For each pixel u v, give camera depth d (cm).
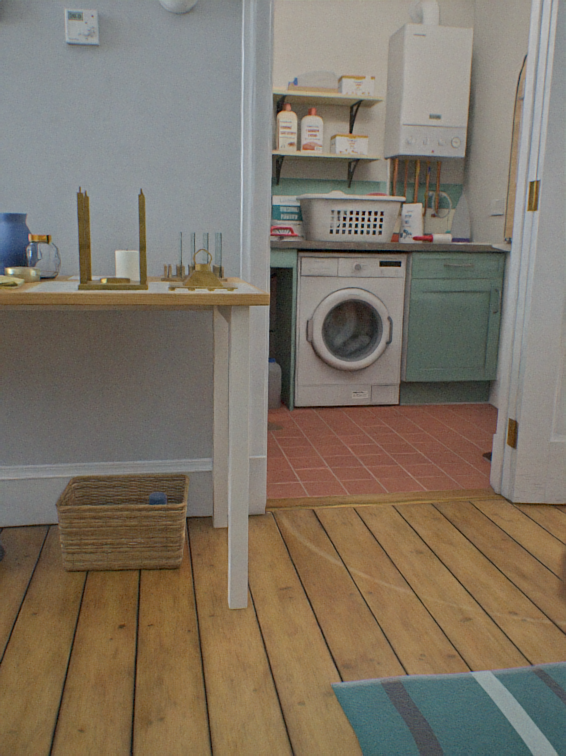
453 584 190.6
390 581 191.5
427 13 393.6
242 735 131.2
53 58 198.8
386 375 386.9
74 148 204.5
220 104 209.5
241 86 209.6
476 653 158.8
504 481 256.3
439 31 385.4
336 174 420.4
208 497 231.2
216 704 139.7
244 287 172.7
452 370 389.8
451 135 398.6
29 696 140.9
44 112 201.2
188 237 215.5
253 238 217.2
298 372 377.3
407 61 385.5
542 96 227.2
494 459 263.7
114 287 156.6
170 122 208.0
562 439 244.4
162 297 152.9
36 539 213.0
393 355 385.3
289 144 394.2
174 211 213.2
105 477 212.0
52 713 136.0
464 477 277.2
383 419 363.9
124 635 163.1
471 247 375.9
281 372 401.3
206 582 188.8
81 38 197.0
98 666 151.2
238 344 162.1
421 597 183.2
